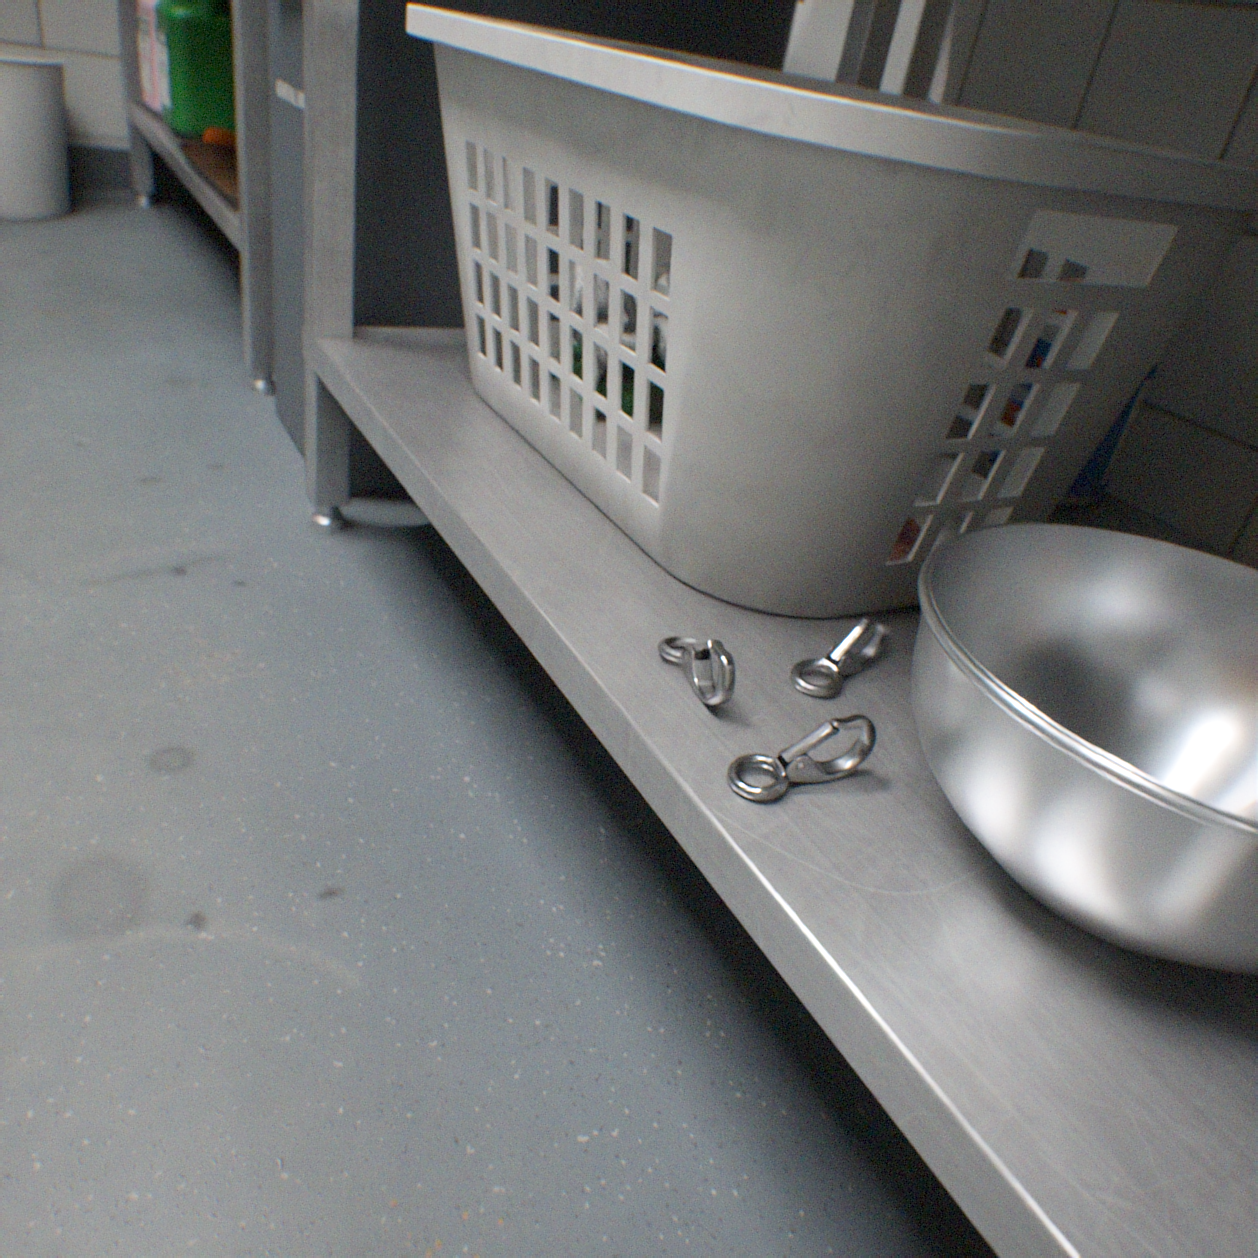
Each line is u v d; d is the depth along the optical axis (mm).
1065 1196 305
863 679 547
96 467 1057
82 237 1833
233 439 1175
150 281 1666
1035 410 557
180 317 1529
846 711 517
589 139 564
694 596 598
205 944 571
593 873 668
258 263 1224
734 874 418
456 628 901
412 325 1028
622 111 526
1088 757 321
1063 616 512
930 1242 492
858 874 413
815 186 436
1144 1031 366
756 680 529
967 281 468
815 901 396
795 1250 478
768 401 506
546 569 597
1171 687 507
